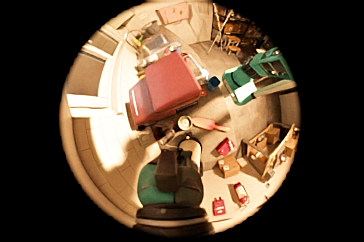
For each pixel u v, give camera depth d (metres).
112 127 0.213
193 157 0.259
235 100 0.387
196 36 0.879
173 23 0.443
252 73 0.169
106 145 0.154
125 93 0.343
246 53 0.743
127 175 0.174
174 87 0.161
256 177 0.354
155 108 0.178
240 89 0.337
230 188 0.536
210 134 0.414
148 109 0.217
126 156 0.227
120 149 0.214
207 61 1.140
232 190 0.473
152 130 0.516
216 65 1.101
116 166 0.153
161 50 0.451
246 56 0.776
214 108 0.397
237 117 1.097
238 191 0.341
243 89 0.329
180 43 0.400
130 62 0.415
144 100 0.219
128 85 0.380
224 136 0.390
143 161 0.308
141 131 0.390
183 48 0.402
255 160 0.681
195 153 0.292
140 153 0.318
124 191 0.105
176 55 0.151
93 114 0.128
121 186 0.112
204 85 0.400
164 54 0.447
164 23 0.405
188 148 0.320
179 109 0.403
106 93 0.223
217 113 0.395
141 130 0.386
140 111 0.227
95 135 0.118
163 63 0.163
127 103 0.348
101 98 0.190
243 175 0.610
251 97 0.314
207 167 1.314
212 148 0.415
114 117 0.238
